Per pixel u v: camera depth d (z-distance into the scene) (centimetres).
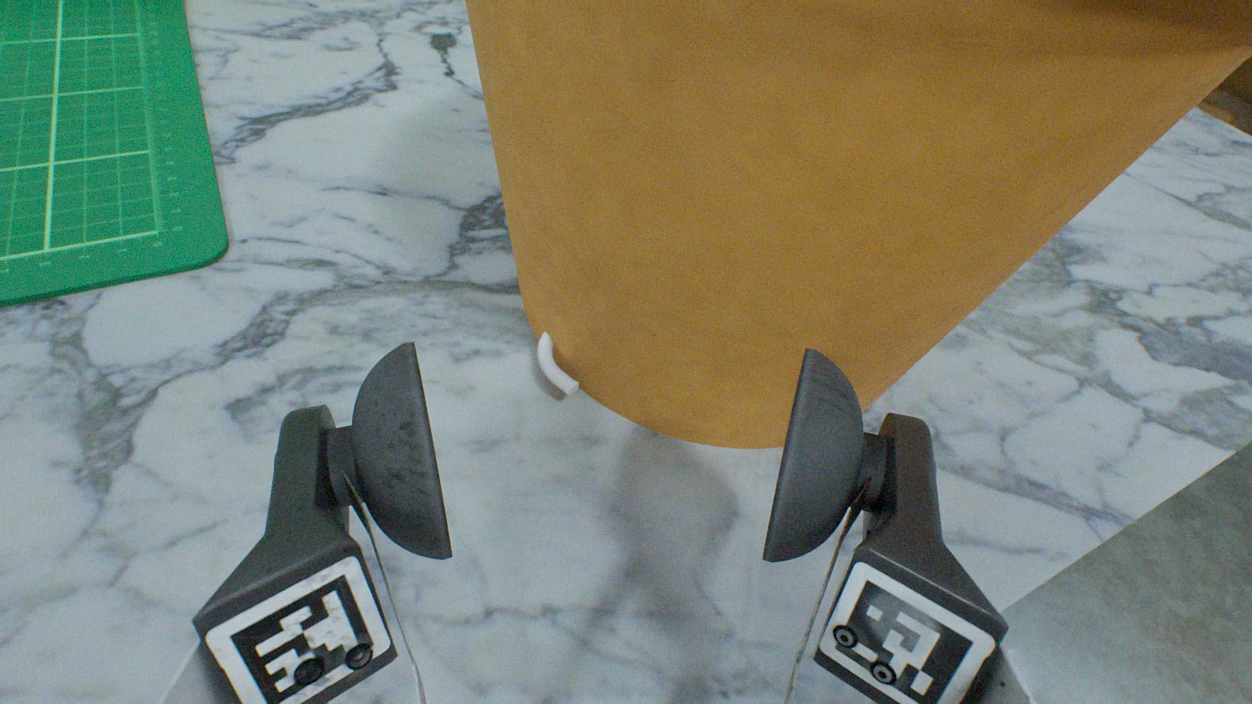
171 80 26.8
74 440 16.2
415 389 9.9
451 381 18.9
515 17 11.0
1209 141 37.7
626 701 13.9
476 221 23.9
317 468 9.4
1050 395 21.9
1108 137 9.7
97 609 13.7
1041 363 22.9
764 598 15.9
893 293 12.4
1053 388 22.2
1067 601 98.6
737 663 14.8
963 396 21.3
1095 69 8.3
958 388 21.6
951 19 7.7
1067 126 9.2
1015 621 95.3
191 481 15.9
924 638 8.2
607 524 16.6
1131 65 8.4
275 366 18.4
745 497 17.7
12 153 22.5
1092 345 24.0
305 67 29.5
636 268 13.4
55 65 26.4
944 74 8.3
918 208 10.4
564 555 15.9
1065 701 88.6
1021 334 23.8
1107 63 8.3
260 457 16.5
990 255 12.0
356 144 26.1
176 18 30.3
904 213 10.5
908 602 8.2
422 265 22.0
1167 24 7.9
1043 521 18.5
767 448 18.8
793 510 9.8
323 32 31.9
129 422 16.7
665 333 14.6
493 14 11.7
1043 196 10.7
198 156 23.8
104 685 12.9
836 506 10.2
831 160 9.7
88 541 14.6
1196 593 102.6
